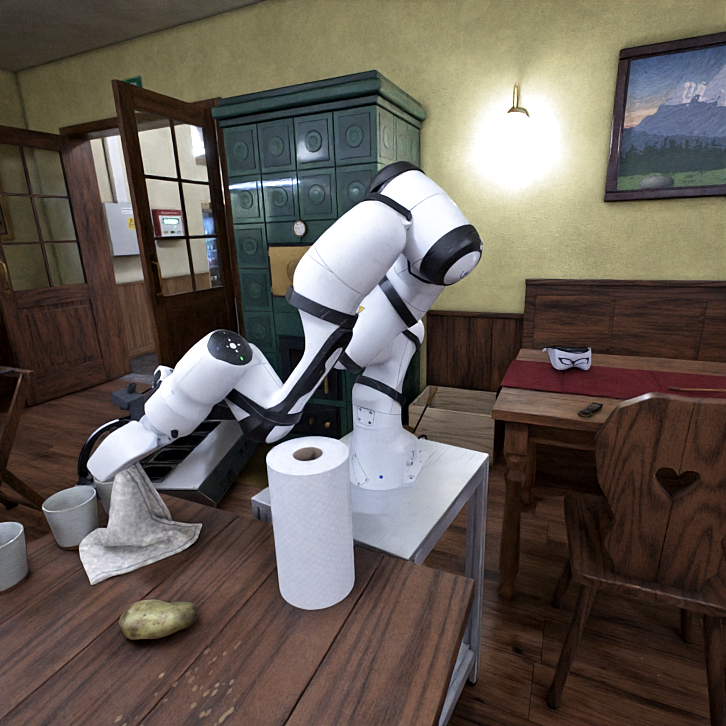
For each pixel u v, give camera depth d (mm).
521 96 2422
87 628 676
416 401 2779
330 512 660
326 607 699
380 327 885
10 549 738
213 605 710
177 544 843
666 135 2207
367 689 572
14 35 3204
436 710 545
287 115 2279
